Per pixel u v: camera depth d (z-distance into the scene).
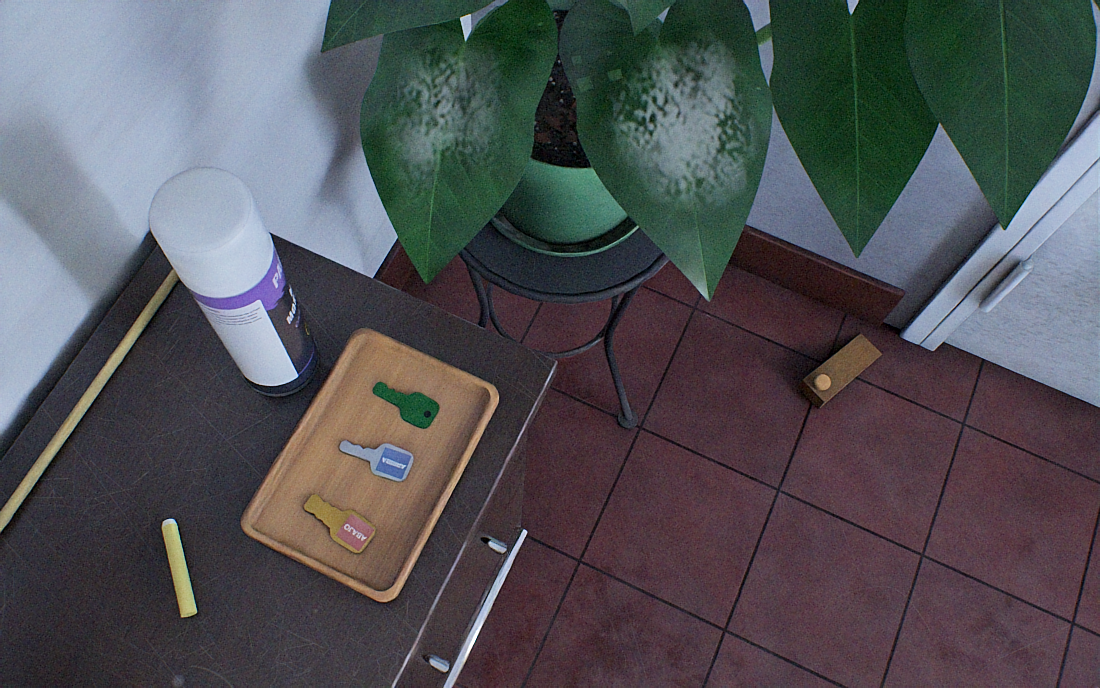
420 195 0.695
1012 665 1.253
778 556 1.297
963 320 1.326
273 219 0.978
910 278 1.322
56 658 0.648
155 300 0.745
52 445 0.697
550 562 1.282
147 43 0.685
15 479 0.694
